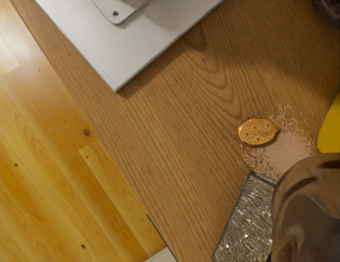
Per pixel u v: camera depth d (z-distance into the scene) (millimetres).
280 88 230
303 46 230
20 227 957
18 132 929
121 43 197
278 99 231
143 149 217
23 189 948
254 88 227
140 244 1029
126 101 212
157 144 219
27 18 196
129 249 1023
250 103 227
